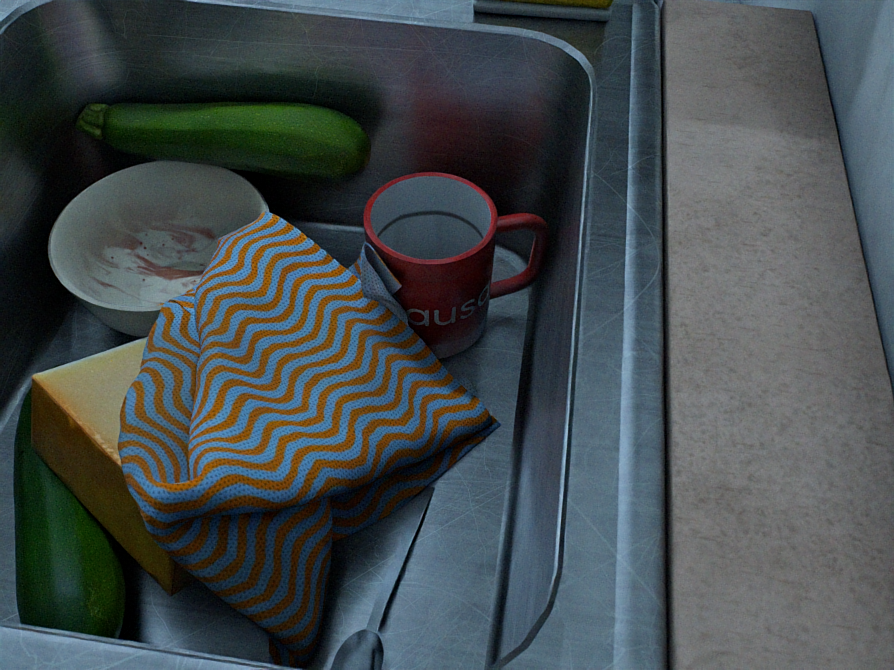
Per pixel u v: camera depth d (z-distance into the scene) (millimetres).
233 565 413
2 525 502
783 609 302
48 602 420
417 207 577
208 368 459
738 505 327
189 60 578
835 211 432
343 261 641
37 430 473
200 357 469
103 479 440
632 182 442
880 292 396
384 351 528
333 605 477
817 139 467
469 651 463
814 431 349
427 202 575
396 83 568
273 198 654
